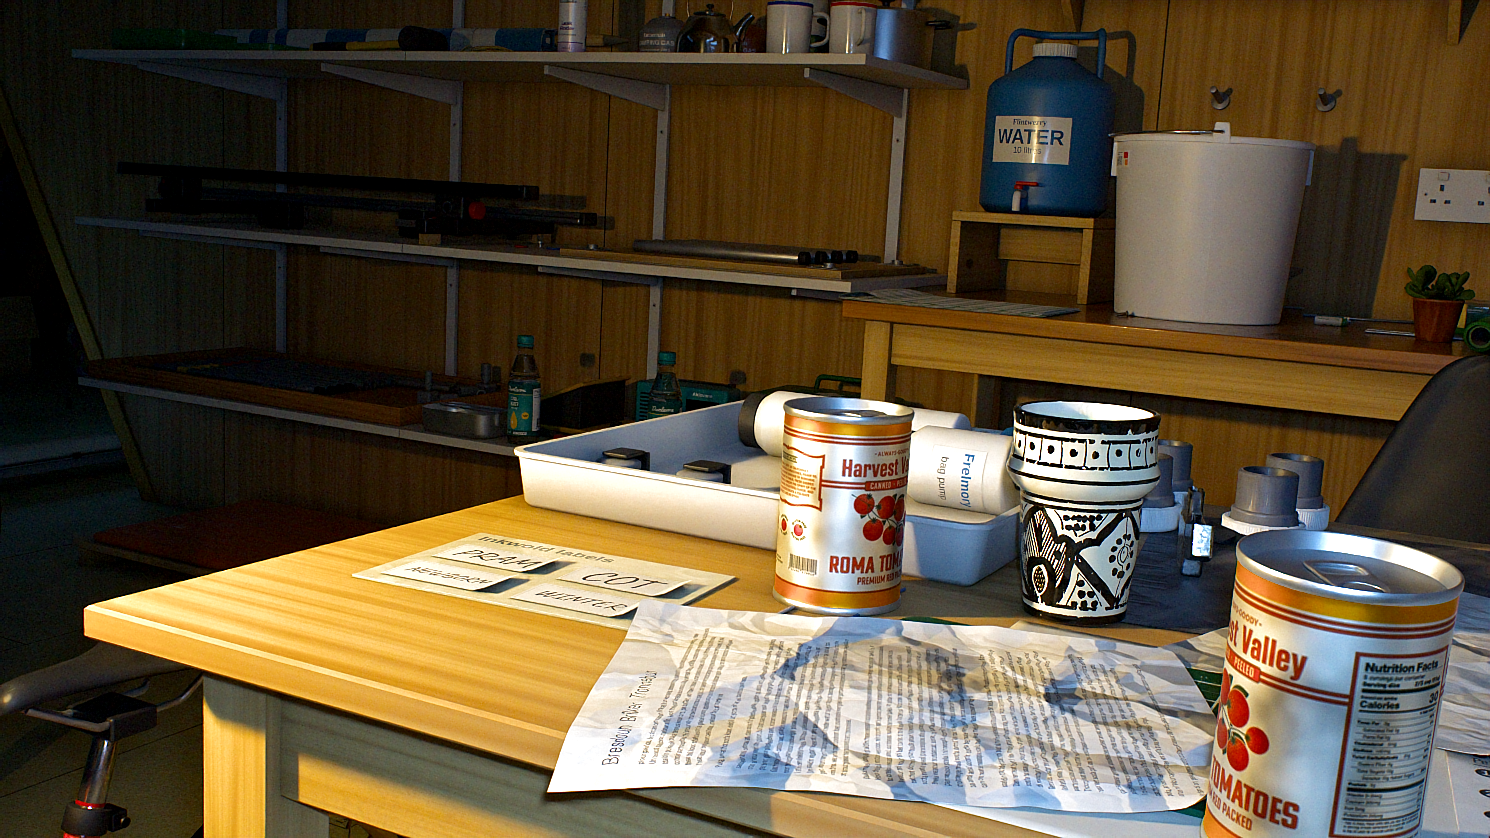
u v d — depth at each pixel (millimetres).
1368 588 483
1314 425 2627
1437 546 1042
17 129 4233
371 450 3720
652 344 3264
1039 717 640
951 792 562
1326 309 2595
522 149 3390
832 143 3015
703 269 2621
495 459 3532
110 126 4048
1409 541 1054
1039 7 2779
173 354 3677
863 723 621
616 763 579
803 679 673
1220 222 2216
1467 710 691
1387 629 468
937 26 2765
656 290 3243
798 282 2529
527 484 1007
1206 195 2212
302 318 3783
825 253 2733
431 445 3623
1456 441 1845
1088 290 2536
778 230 3097
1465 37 2444
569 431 3051
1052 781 571
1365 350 1972
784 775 570
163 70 3392
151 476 4130
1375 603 466
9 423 5202
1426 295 2111
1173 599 860
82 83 4082
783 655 710
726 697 648
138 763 2350
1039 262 2835
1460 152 2467
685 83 3105
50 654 2837
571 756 586
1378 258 2546
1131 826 542
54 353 7069
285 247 3775
